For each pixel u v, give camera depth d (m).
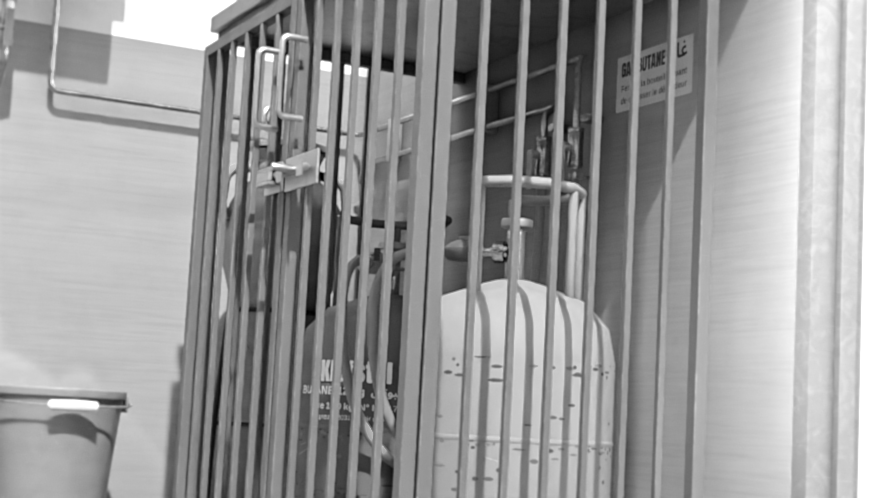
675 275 2.194
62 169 2.967
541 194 2.467
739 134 2.091
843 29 1.982
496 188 2.711
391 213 1.873
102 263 2.990
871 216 2.027
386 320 1.859
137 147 3.042
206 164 2.603
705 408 1.983
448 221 2.499
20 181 2.926
